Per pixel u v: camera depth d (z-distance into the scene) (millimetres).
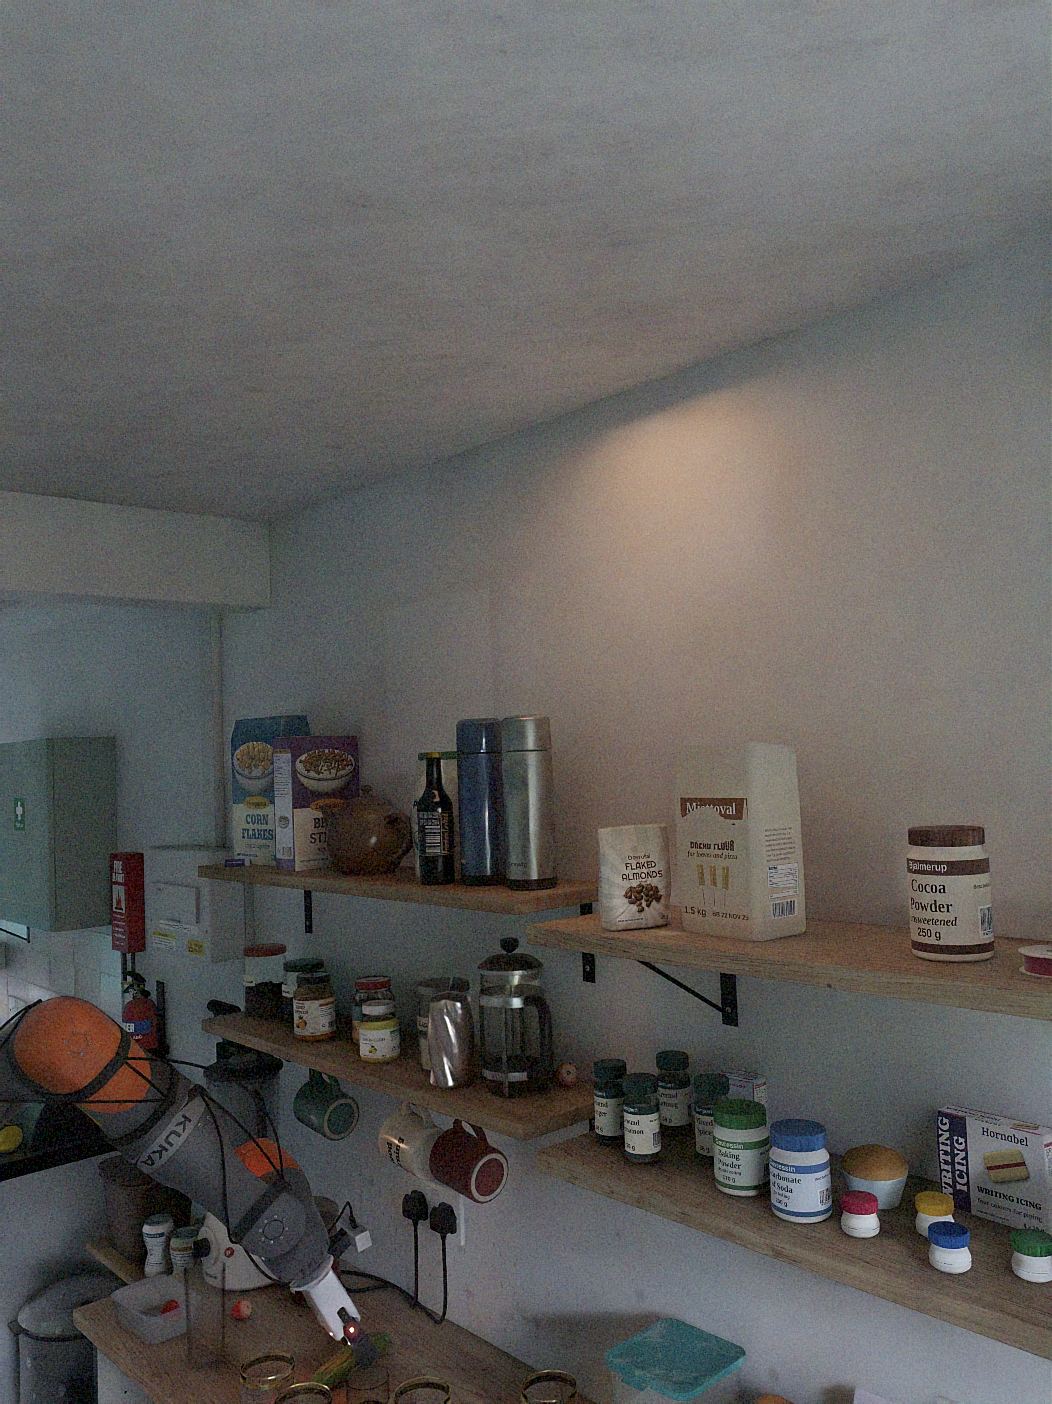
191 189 1004
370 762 2095
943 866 1068
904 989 1021
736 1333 1457
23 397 1536
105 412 1614
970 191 1064
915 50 843
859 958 1103
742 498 1457
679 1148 1383
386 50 818
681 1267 1527
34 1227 2766
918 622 1272
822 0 783
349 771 2071
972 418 1226
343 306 1273
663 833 1375
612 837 1343
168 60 820
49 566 2071
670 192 1043
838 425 1351
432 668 1953
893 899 1293
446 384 1552
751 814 1228
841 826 1345
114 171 968
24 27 778
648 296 1279
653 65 849
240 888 2404
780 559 1412
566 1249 1695
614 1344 1620
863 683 1324
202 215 1051
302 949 2274
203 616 2556
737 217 1097
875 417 1314
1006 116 938
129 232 1079
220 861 2377
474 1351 1796
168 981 2746
